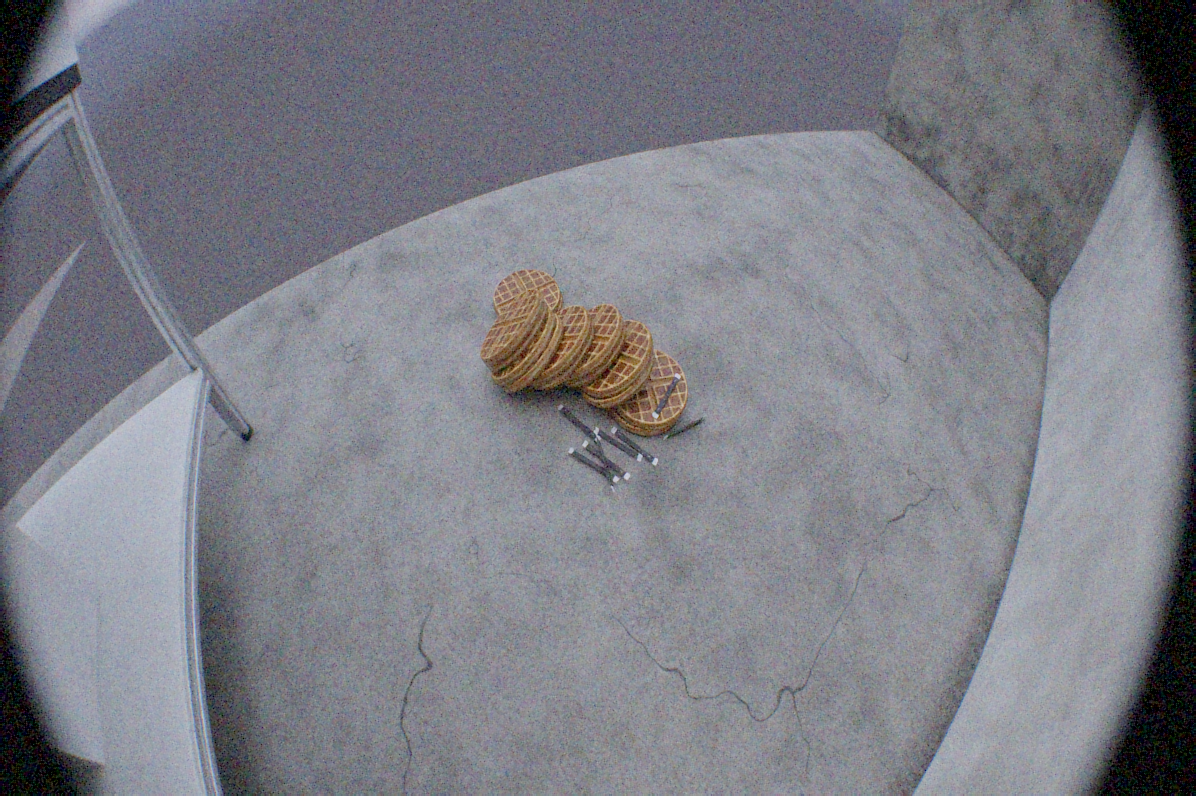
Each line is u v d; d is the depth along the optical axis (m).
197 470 0.487
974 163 1.644
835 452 0.786
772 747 0.476
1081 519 0.357
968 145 1.641
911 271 1.237
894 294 1.134
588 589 0.635
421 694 0.518
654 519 0.707
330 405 0.815
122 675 0.232
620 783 0.461
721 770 0.464
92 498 0.364
